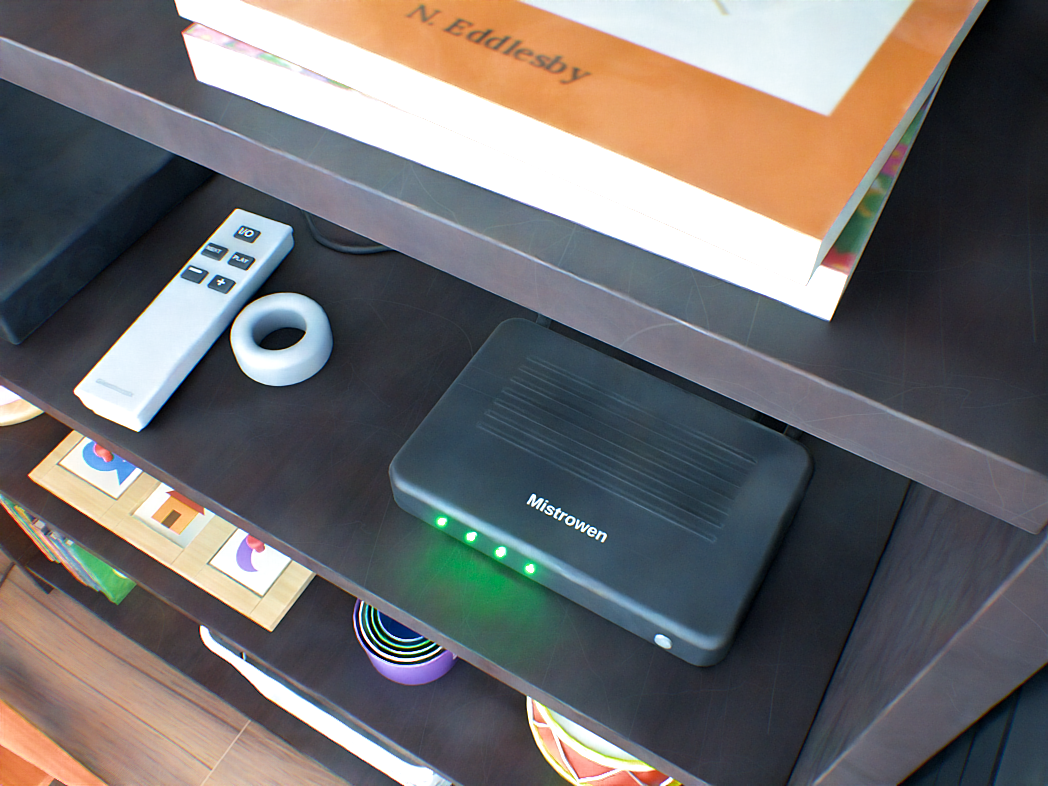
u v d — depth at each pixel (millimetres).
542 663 482
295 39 245
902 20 242
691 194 206
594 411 529
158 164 640
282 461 552
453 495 498
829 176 206
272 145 258
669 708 468
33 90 303
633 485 501
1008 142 260
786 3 246
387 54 232
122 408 547
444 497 497
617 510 493
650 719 465
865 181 213
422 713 786
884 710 297
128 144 651
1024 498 204
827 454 556
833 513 533
